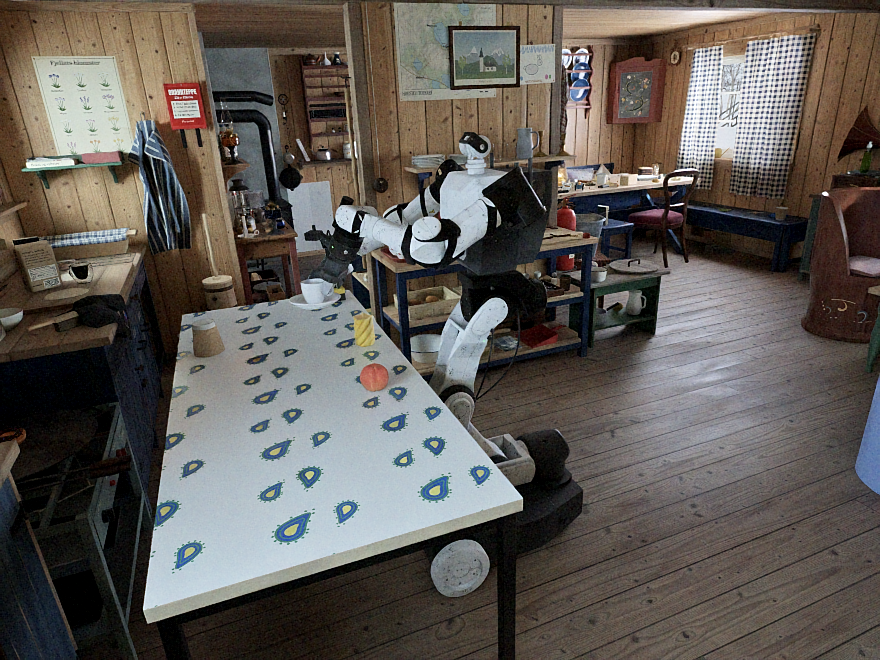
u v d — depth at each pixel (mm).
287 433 1455
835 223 3562
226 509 1182
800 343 3716
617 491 2396
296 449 1383
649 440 2743
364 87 3049
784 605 1824
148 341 3250
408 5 2998
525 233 1757
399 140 3216
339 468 1300
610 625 1785
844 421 2819
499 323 1874
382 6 2955
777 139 5255
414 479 1248
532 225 1757
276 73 5972
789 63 5017
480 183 1627
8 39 3112
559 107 3514
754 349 3663
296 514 1156
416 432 1430
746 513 2233
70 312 2185
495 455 2070
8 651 1145
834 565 1968
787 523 2171
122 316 2383
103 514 1618
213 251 3717
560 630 1777
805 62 4949
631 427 2860
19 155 3296
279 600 1940
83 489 1738
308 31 4832
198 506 1195
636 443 2724
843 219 3547
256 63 5804
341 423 1489
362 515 1144
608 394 3193
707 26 5843
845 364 3402
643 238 6738
